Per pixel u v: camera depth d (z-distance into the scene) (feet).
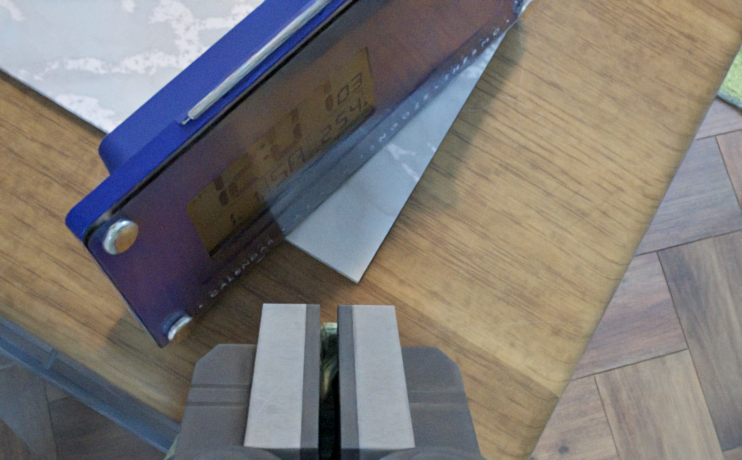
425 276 1.218
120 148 0.974
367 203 1.222
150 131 0.976
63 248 1.183
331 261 1.200
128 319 1.171
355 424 0.355
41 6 1.240
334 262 1.201
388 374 0.389
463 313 1.212
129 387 1.167
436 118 1.257
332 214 1.214
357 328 0.425
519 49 1.301
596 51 1.311
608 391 4.170
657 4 1.337
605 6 1.328
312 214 1.212
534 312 1.221
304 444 0.342
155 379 1.159
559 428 4.114
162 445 3.418
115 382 1.175
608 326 4.235
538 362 1.207
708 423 4.180
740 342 4.276
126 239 0.941
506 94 1.285
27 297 1.165
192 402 0.394
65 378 3.438
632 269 4.305
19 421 3.911
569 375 1.219
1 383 3.938
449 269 1.223
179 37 1.248
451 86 1.269
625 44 1.318
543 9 1.318
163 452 3.937
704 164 4.453
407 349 0.441
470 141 1.265
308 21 0.984
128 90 1.225
